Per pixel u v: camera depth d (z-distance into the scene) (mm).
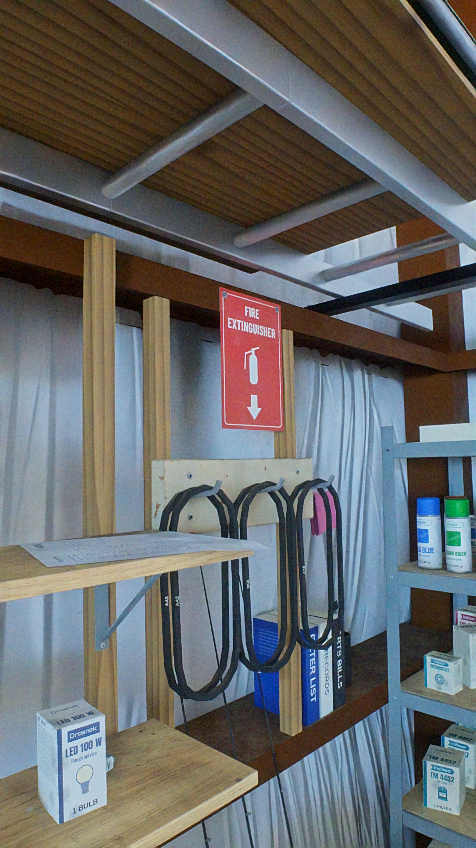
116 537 818
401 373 2188
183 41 518
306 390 1679
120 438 1188
